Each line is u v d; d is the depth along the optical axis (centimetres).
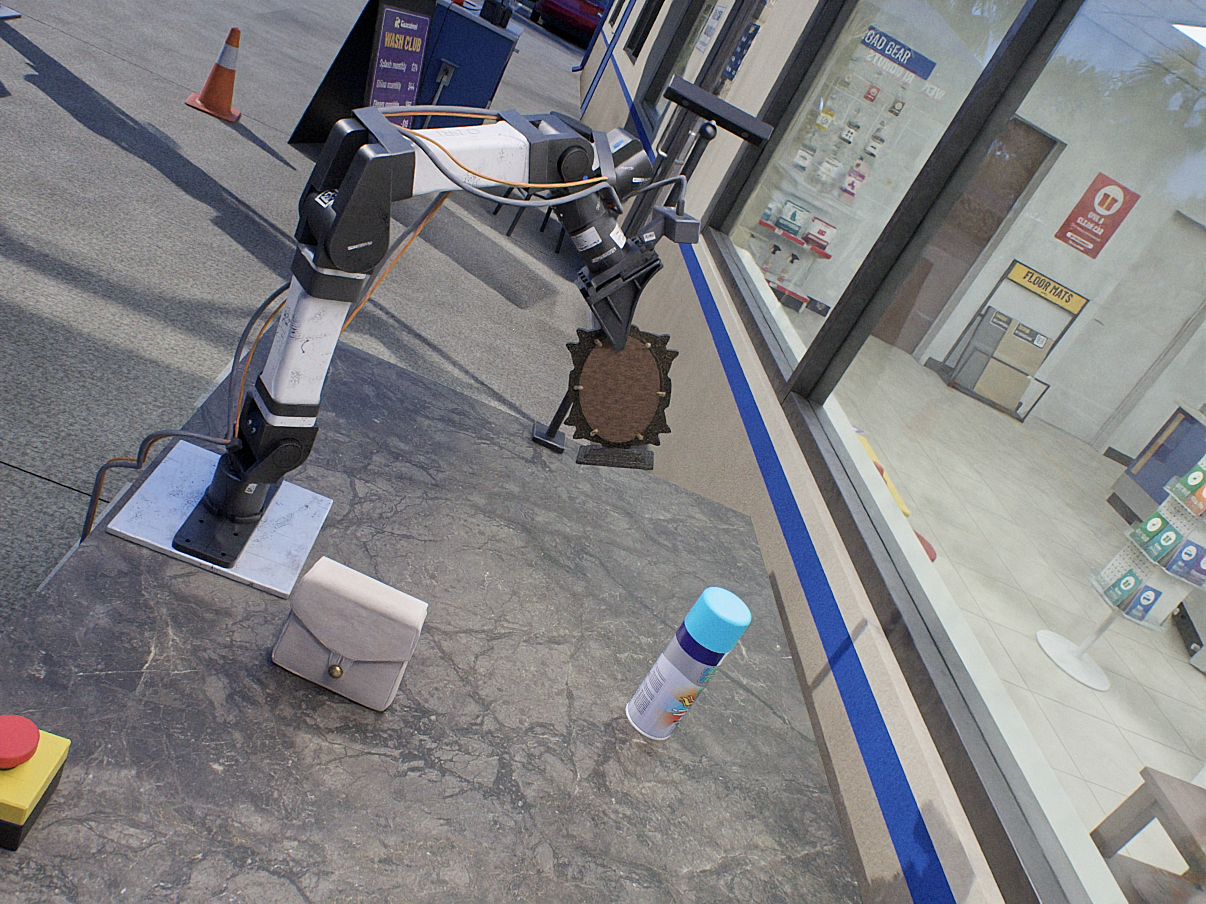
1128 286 797.1
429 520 126.6
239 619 95.9
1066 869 101.0
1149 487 665.9
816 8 307.7
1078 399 849.0
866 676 134.2
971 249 780.6
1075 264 771.2
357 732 90.7
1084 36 686.0
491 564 124.7
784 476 187.1
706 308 287.7
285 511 112.4
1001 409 799.1
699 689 106.8
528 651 113.0
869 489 185.1
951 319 794.0
